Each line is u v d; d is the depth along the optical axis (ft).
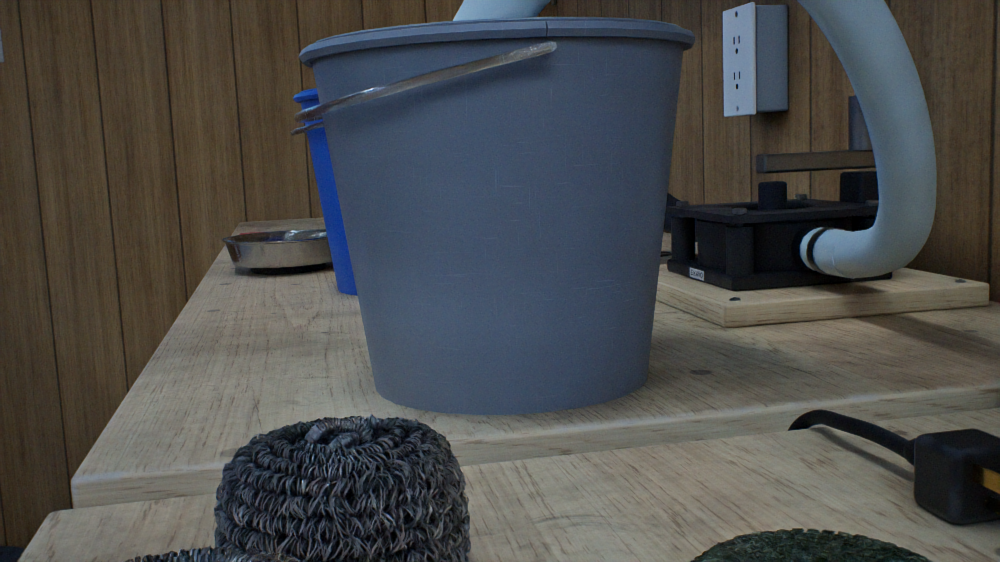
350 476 0.937
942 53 2.743
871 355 2.033
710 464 1.406
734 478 1.344
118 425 1.748
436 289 1.675
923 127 1.854
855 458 1.404
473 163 1.598
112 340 7.087
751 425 1.693
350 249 1.850
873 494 1.264
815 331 2.300
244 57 7.036
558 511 1.252
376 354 1.837
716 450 1.467
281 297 3.209
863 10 1.691
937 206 2.811
